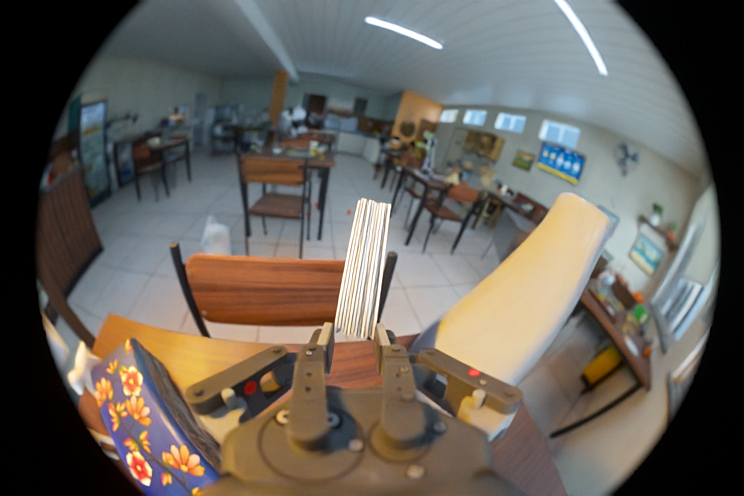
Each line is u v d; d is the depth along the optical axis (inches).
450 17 44.44
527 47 41.37
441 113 231.91
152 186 72.72
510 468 4.69
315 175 145.18
